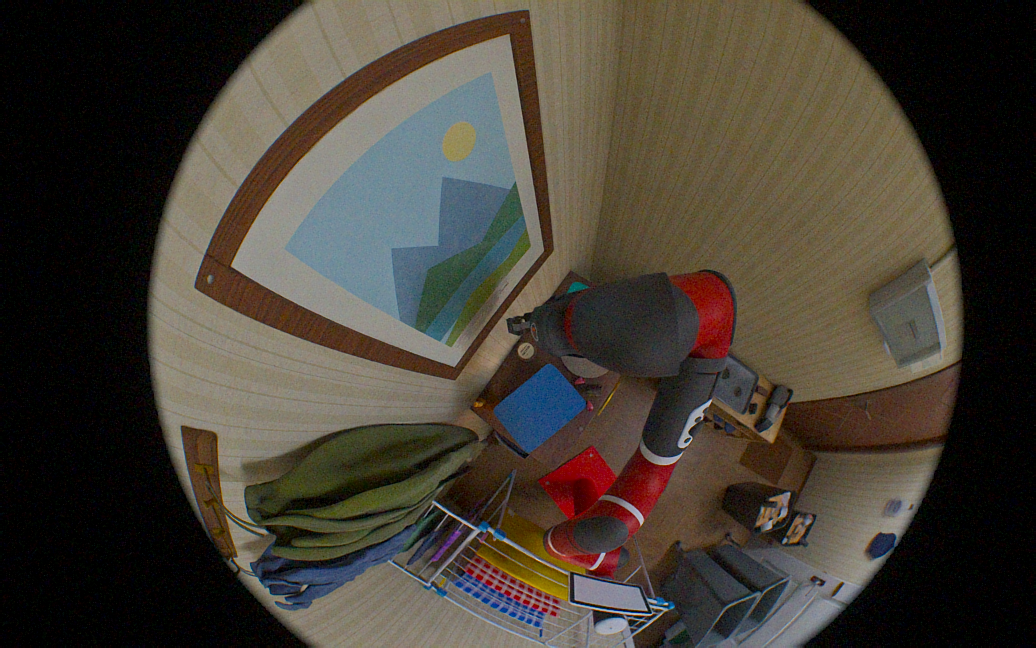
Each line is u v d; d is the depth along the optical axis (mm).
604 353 219
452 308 465
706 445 1502
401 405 484
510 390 926
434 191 273
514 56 199
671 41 251
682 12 163
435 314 426
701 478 1427
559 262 893
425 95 166
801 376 840
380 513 258
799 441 1385
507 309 676
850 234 294
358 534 209
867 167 139
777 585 435
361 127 137
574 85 343
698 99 355
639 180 699
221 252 61
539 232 600
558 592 581
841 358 556
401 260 292
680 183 611
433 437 571
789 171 338
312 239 160
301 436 232
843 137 150
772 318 760
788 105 210
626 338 194
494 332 742
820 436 1062
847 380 575
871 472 491
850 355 504
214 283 61
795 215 412
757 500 970
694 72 296
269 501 99
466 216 355
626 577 1202
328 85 79
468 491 1490
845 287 398
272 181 85
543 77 278
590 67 329
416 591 513
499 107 257
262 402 154
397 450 430
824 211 328
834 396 703
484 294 545
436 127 209
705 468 1448
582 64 309
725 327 244
